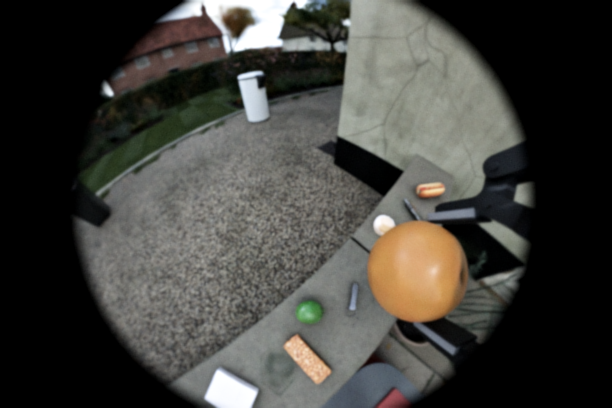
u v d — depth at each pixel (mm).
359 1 388
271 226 972
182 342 513
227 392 177
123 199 1189
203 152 1605
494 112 318
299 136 1681
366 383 319
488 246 559
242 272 786
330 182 1201
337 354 246
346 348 253
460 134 477
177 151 1710
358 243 428
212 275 766
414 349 533
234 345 257
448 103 448
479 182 498
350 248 410
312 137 1659
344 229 943
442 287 51
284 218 1007
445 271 52
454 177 600
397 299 64
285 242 901
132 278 691
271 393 193
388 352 551
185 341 519
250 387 193
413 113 603
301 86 3161
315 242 896
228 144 1666
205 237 921
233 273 780
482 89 311
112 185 1382
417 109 575
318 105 2424
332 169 1299
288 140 1631
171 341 504
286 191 1155
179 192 1201
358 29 497
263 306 674
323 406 280
